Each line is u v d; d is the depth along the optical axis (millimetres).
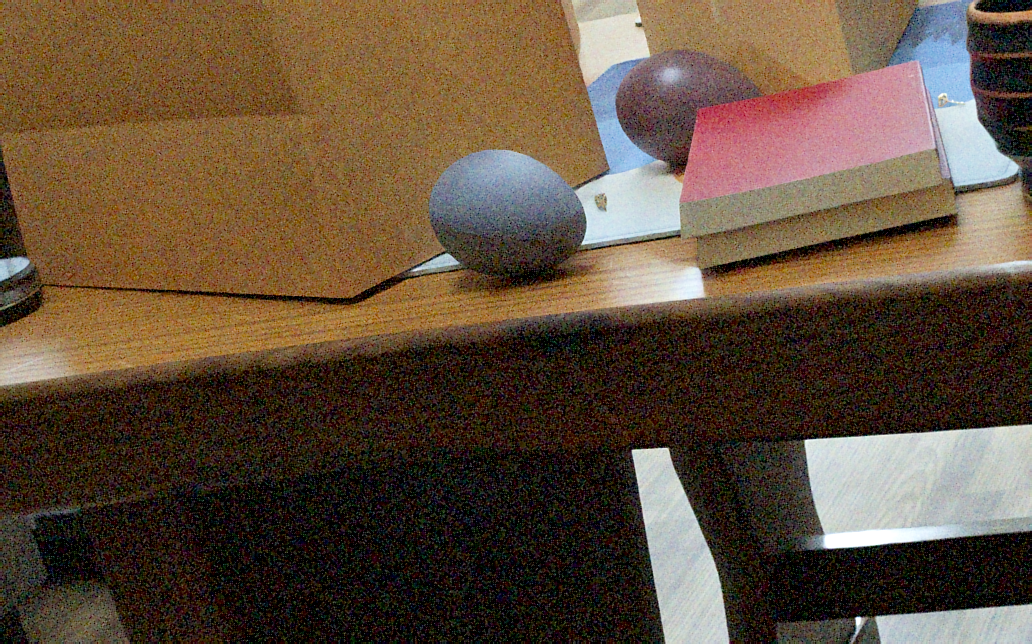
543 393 1081
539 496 1626
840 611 2120
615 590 1721
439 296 1144
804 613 2135
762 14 1250
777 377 1029
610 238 1151
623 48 1614
